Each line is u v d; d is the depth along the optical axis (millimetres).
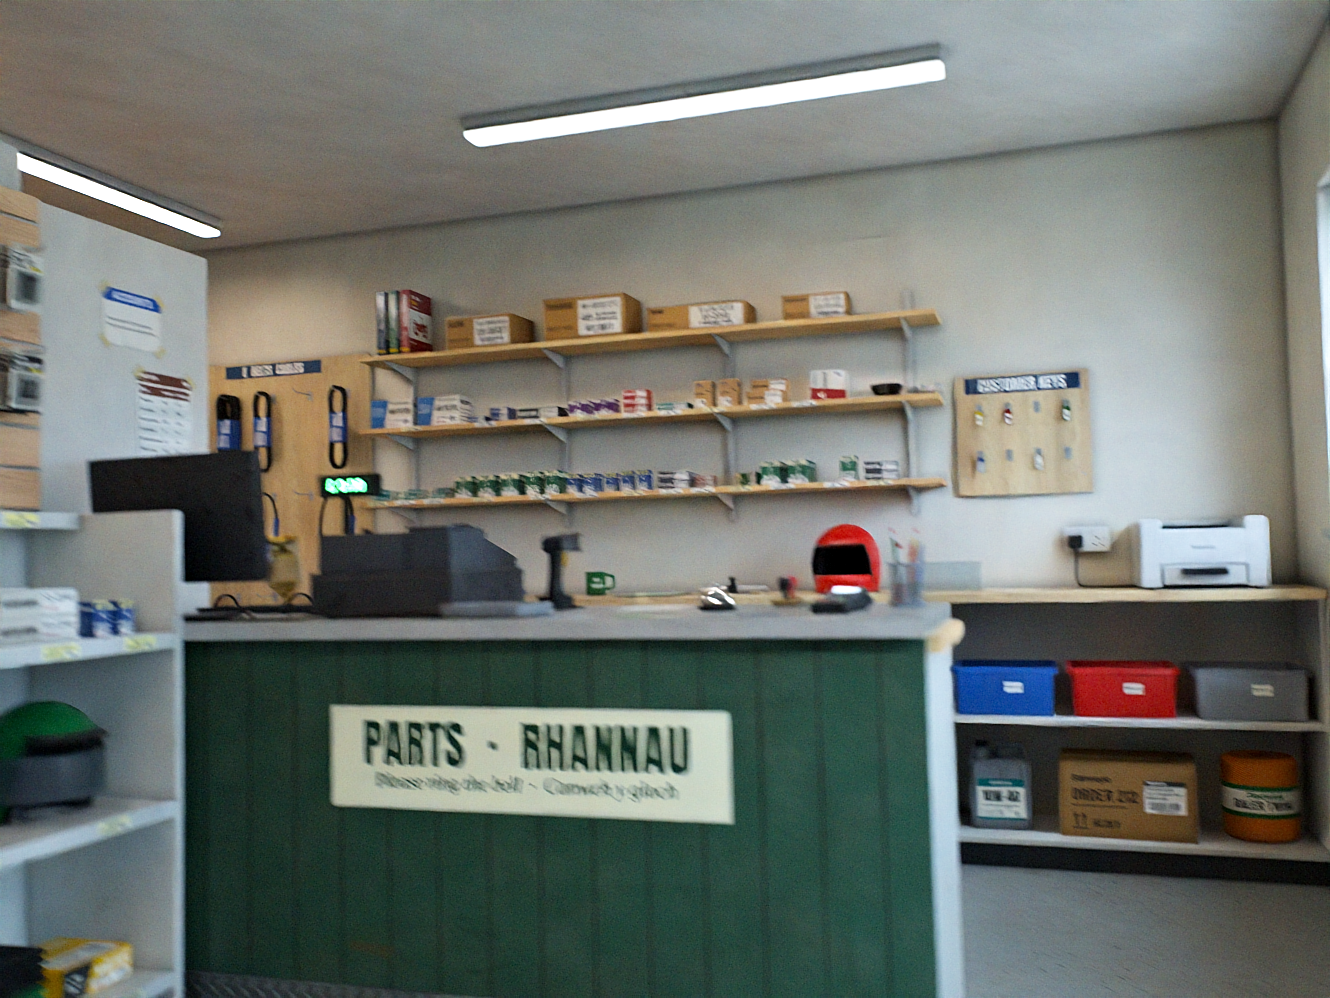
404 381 5133
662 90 3697
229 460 2848
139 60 3428
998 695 3975
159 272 3346
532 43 3365
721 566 4666
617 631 2432
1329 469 3544
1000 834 3951
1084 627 4231
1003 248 4379
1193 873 3756
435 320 5097
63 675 2833
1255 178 4129
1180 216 4198
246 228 5132
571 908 2480
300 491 5248
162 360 3342
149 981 2644
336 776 2662
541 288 4949
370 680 2646
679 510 4728
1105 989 2830
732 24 3276
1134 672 3846
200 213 4872
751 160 4401
